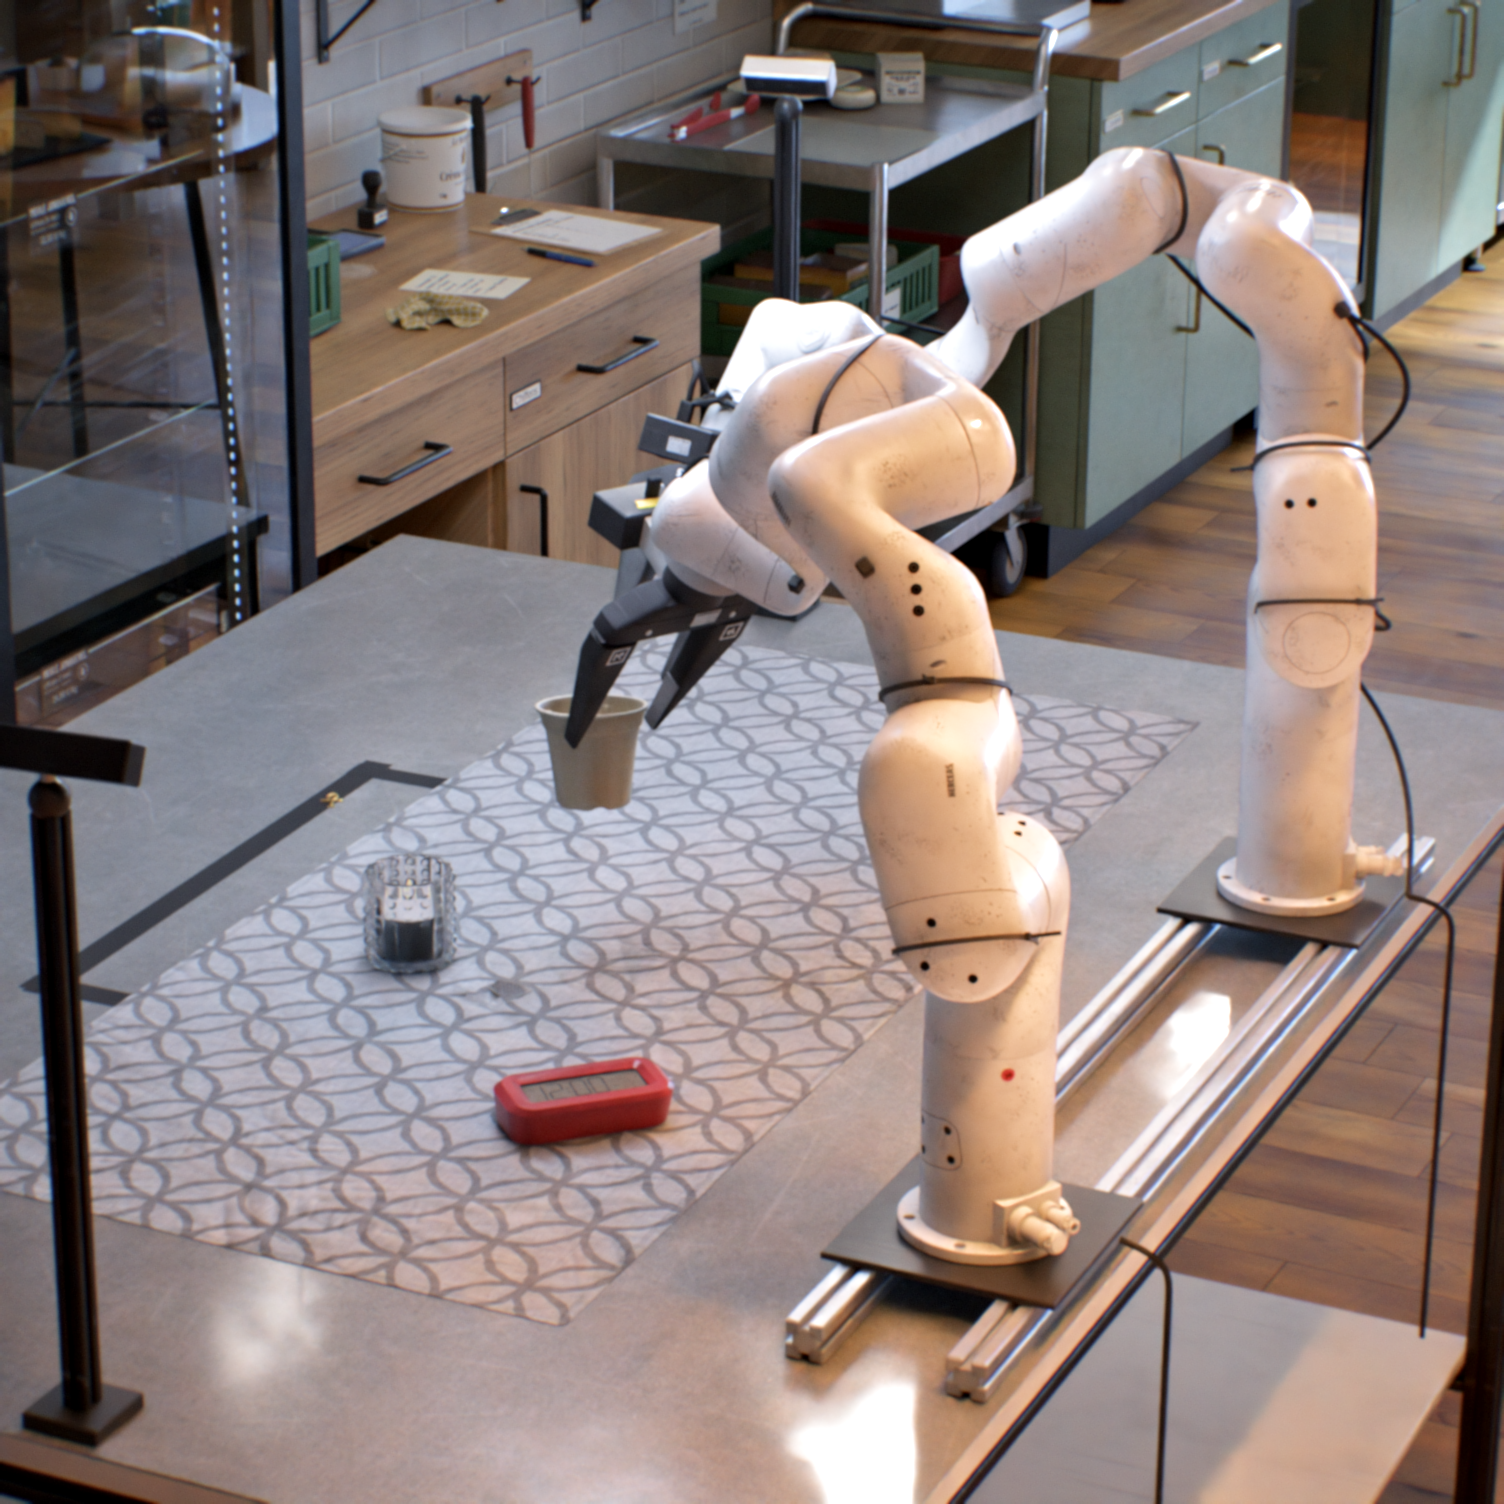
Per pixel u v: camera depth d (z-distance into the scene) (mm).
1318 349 3459
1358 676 3599
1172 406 7596
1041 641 4369
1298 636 3473
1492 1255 4352
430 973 3583
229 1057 3428
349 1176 3234
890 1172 3251
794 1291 3074
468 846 3844
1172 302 7505
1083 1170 3257
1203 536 7604
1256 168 7782
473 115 6314
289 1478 2827
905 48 7167
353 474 5280
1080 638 7096
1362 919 3619
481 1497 2807
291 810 3922
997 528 7198
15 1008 3514
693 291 6037
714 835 3872
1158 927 3690
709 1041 3464
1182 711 4183
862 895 3747
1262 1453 4203
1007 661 4312
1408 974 5838
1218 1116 3326
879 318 3611
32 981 3563
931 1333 3018
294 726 4123
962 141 6694
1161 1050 3458
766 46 7263
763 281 6759
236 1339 3001
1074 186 3495
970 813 2860
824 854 3833
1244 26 7596
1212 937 3652
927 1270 3029
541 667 4284
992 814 2867
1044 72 6961
